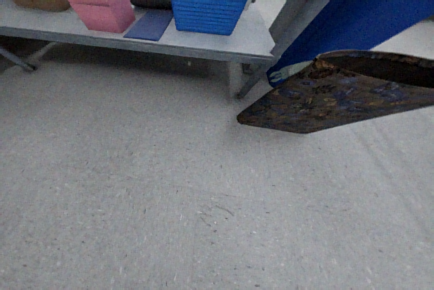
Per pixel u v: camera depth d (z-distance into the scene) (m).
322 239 0.318
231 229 0.324
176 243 0.306
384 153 0.454
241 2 0.315
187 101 0.564
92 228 0.316
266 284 0.274
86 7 0.337
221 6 0.330
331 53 0.230
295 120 0.355
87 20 0.372
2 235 0.304
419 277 0.287
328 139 0.478
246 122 0.475
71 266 0.280
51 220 0.323
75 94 0.566
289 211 0.349
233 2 0.317
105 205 0.343
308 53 0.432
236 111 0.540
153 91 0.592
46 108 0.518
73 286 0.265
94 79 0.626
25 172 0.383
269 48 0.370
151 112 0.523
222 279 0.276
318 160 0.432
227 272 0.282
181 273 0.279
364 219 0.344
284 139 0.473
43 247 0.295
